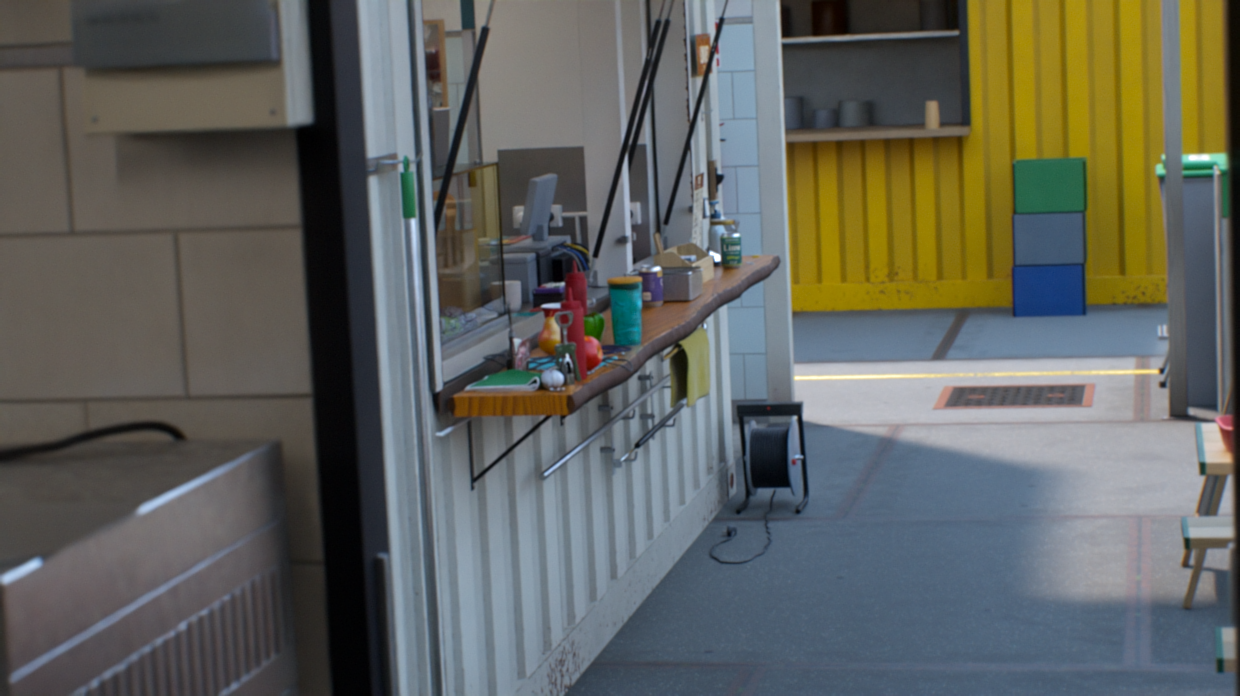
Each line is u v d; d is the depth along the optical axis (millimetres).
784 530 8648
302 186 2977
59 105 3030
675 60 8607
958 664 6770
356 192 3022
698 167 8843
